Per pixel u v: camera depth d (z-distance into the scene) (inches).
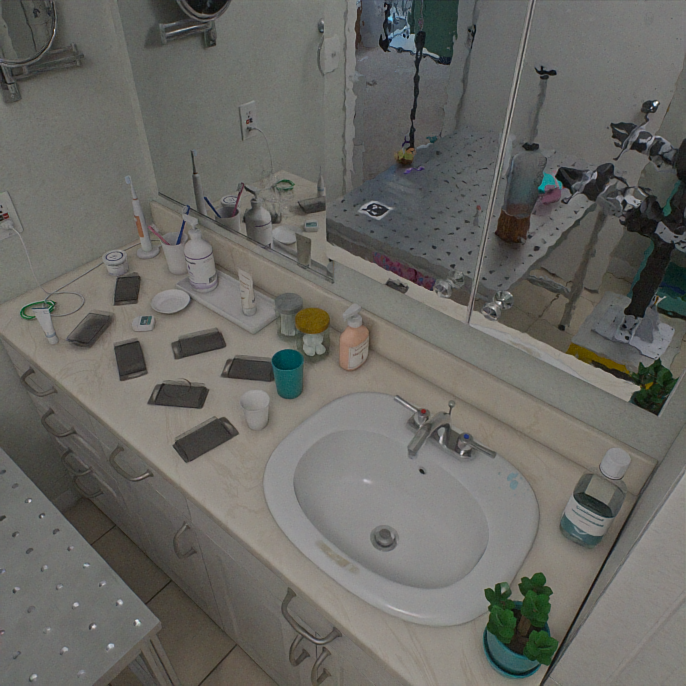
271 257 60.50
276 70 46.53
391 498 49.83
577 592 38.86
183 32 51.25
